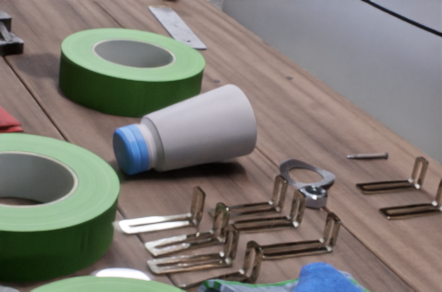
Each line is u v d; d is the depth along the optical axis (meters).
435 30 2.272
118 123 0.814
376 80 2.395
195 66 0.866
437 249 0.693
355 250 0.673
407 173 0.810
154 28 1.072
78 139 0.772
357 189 0.766
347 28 2.465
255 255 0.606
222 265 0.624
